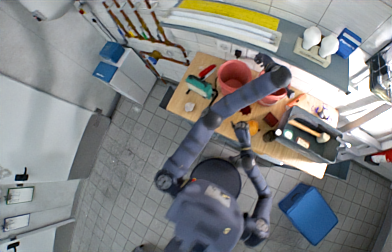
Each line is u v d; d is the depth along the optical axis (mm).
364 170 1352
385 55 306
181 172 594
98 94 1728
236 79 940
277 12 479
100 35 1376
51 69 1019
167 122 1916
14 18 525
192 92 973
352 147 888
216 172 1446
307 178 1504
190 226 327
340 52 407
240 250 1427
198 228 325
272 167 1608
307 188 1285
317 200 1163
